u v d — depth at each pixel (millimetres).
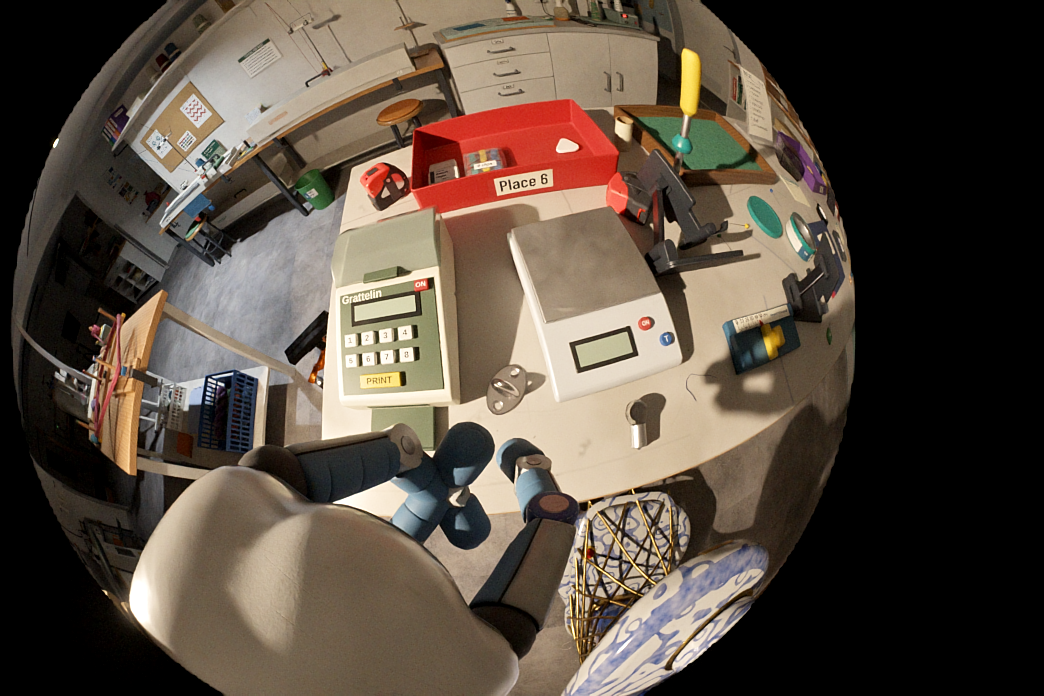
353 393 292
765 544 339
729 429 183
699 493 706
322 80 1209
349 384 295
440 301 280
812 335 143
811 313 147
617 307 249
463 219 392
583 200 345
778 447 562
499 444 265
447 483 104
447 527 105
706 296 242
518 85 1281
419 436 282
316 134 1972
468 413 287
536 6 1042
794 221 183
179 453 1373
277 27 1036
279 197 2486
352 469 74
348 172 2258
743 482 614
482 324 321
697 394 213
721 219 262
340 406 335
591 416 246
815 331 140
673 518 550
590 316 255
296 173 2175
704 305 240
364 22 1177
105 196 1908
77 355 2877
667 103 1562
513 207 375
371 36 1291
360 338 299
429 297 282
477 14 1164
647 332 235
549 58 1092
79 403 1613
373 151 2209
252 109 1528
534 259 290
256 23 933
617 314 247
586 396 256
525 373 285
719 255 198
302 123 1405
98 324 3136
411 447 101
